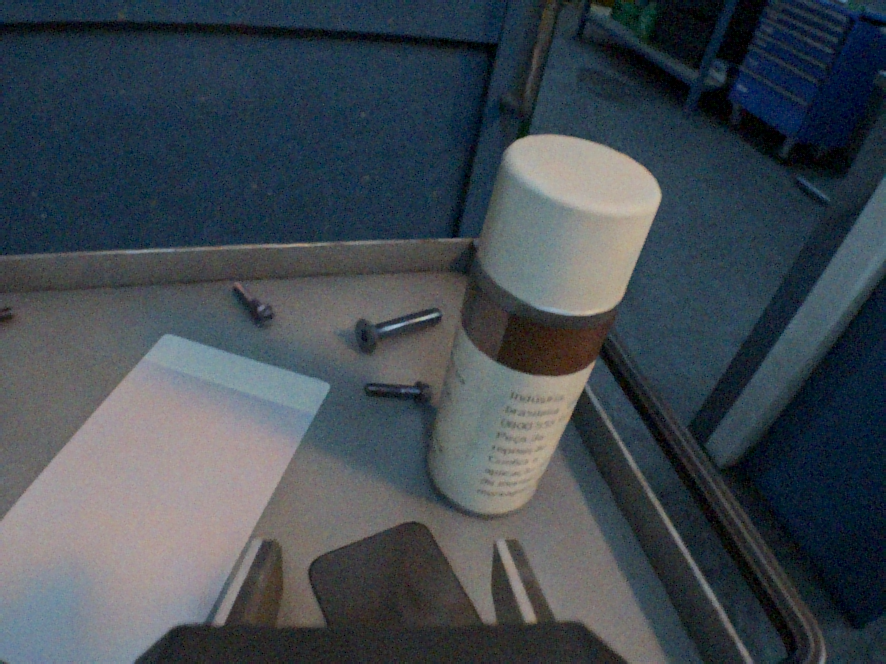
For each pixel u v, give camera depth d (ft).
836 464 4.084
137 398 1.113
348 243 1.466
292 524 0.978
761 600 1.008
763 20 11.102
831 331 3.947
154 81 1.492
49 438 1.009
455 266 1.616
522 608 0.494
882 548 3.734
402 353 1.340
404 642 0.395
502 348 0.793
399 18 1.540
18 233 1.639
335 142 1.769
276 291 1.431
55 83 1.411
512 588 0.530
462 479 0.989
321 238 1.983
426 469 1.111
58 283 1.291
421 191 1.975
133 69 1.455
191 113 1.580
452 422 0.945
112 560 0.868
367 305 1.448
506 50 1.687
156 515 0.940
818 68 10.158
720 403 4.889
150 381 1.151
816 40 11.017
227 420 1.114
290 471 1.056
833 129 10.901
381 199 1.951
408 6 1.525
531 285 0.722
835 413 4.078
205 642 0.380
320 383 1.228
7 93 1.384
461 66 1.722
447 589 0.935
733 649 0.839
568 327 0.750
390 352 1.336
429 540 0.997
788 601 0.973
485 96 1.784
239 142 1.678
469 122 1.855
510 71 1.735
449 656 0.384
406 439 1.157
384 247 1.504
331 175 1.838
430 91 1.747
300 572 0.917
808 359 4.113
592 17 15.828
